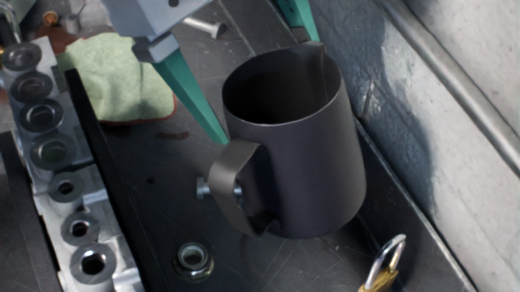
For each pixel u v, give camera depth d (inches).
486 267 21.96
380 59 24.24
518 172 17.71
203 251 26.00
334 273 26.57
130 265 17.18
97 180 18.61
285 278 26.31
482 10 18.37
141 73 31.96
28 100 20.59
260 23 31.64
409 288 25.97
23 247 25.63
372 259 27.05
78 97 24.38
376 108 25.60
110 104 30.11
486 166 20.40
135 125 30.39
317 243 27.34
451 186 22.61
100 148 23.05
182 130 30.39
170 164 29.22
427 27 21.02
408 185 25.14
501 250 21.03
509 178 19.53
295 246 27.20
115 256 17.29
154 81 31.67
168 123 30.58
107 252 17.34
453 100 20.96
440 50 19.92
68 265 17.79
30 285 24.69
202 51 33.47
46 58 21.67
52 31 33.73
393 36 22.98
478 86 19.60
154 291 20.01
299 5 18.62
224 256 26.72
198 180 27.98
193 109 17.66
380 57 24.19
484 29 18.55
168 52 16.46
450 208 22.96
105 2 16.74
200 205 28.07
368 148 25.65
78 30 33.75
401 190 24.32
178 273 25.93
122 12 16.33
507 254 20.75
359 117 27.20
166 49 16.42
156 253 25.94
